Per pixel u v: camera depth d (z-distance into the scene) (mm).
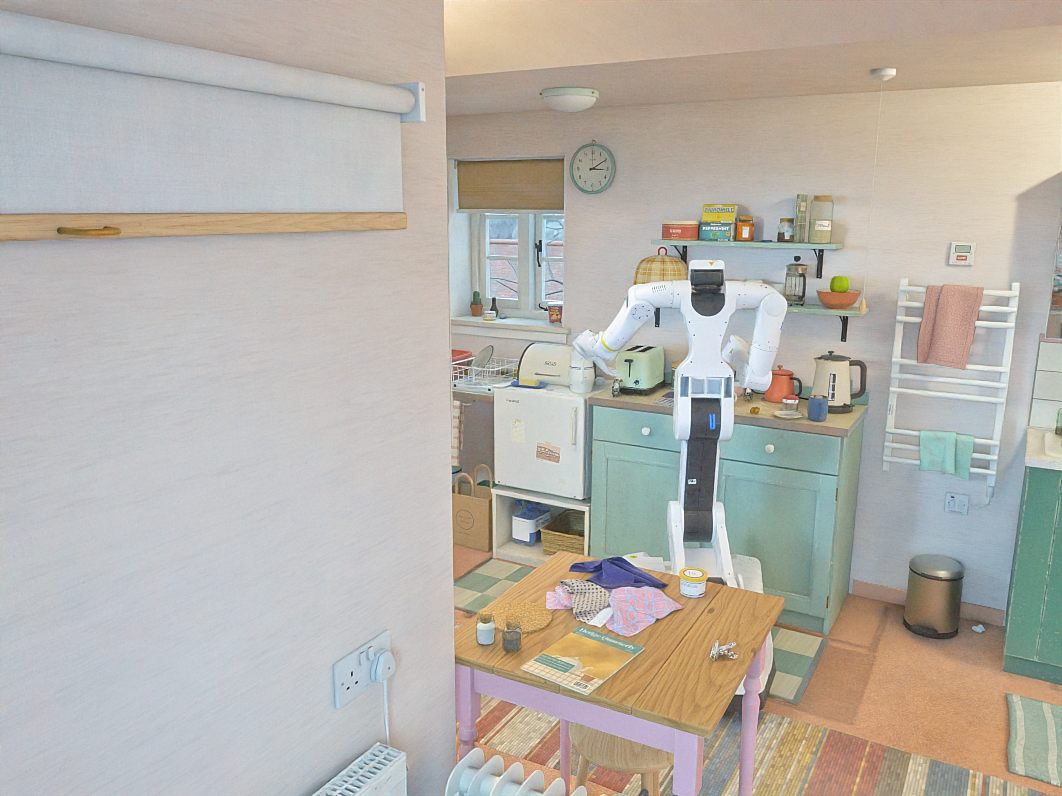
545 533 4212
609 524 3967
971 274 3468
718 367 3061
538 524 4357
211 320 1215
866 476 3821
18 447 997
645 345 4116
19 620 1021
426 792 1839
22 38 886
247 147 1187
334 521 1488
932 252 3524
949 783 2641
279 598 1393
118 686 1149
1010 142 3318
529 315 4782
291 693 1442
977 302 3380
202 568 1250
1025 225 3344
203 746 1288
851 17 2410
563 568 2354
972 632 3594
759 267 3885
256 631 1356
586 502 4057
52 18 977
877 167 3567
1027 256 3360
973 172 3399
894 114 3500
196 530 1233
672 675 1818
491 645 1938
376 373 1541
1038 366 3403
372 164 1412
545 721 2949
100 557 1105
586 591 2191
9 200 920
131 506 1136
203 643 1267
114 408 1099
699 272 3070
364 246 1476
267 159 1220
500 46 2949
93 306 1058
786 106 3700
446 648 1845
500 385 4133
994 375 3494
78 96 973
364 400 1521
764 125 3760
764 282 3886
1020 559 3137
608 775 2670
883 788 2617
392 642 1673
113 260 1075
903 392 3586
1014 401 3476
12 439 990
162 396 1159
